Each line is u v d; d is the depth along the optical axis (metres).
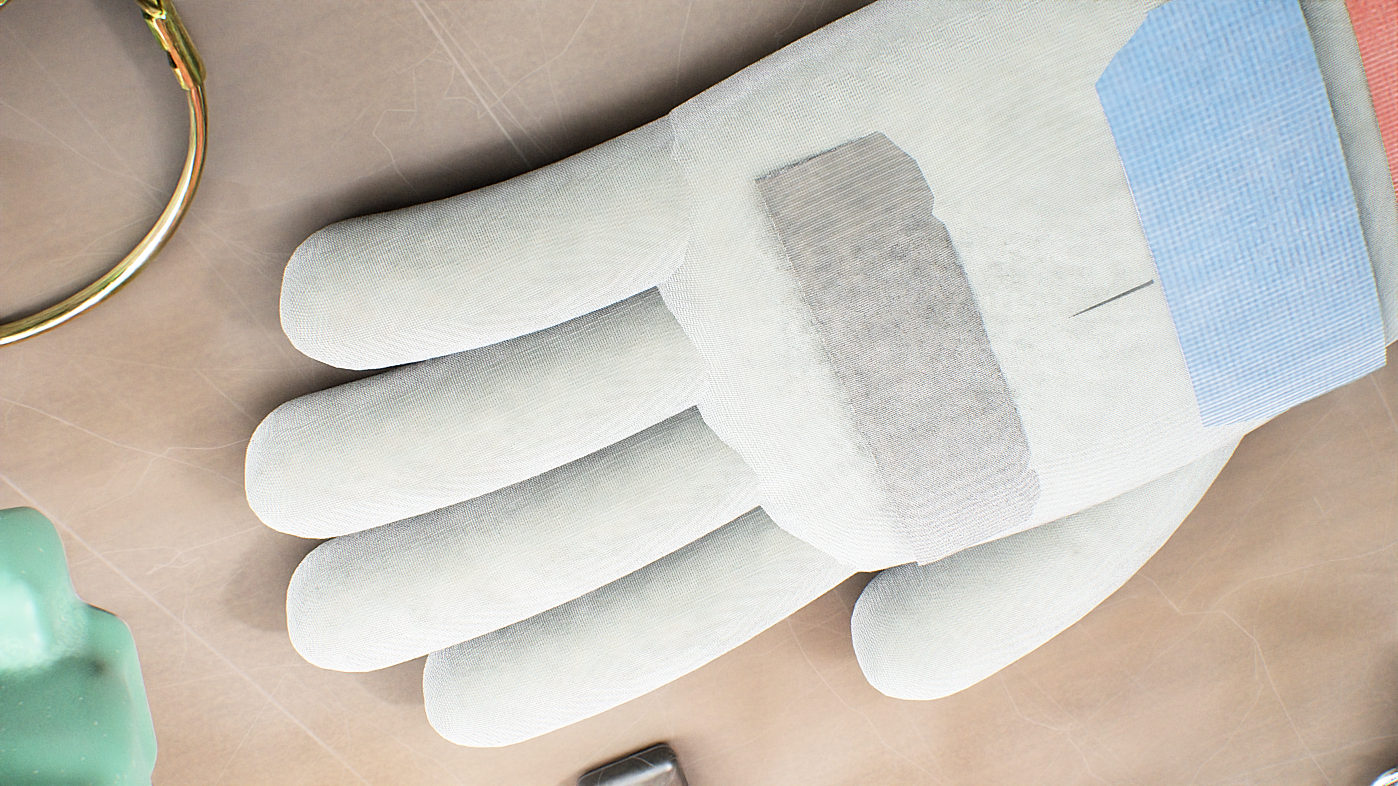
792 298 0.419
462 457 0.427
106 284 0.417
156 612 0.461
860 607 0.487
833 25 0.413
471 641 0.464
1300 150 0.418
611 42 0.420
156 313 0.428
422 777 0.496
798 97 0.407
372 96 0.415
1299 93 0.412
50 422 0.435
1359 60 0.416
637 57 0.422
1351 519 0.514
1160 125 0.411
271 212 0.422
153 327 0.429
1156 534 0.473
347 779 0.492
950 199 0.412
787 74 0.410
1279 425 0.497
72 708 0.251
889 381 0.427
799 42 0.414
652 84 0.425
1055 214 0.416
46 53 0.399
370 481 0.428
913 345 0.424
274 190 0.420
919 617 0.478
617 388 0.426
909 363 0.426
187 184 0.408
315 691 0.479
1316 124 0.416
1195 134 0.412
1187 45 0.406
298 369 0.440
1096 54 0.405
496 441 0.426
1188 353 0.436
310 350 0.417
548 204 0.410
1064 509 0.458
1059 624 0.481
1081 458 0.447
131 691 0.263
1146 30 0.405
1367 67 0.417
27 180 0.410
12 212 0.412
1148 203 0.417
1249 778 0.548
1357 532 0.517
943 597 0.477
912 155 0.408
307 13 0.405
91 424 0.437
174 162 0.414
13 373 0.428
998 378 0.432
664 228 0.412
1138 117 0.409
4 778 0.244
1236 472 0.501
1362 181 0.428
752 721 0.508
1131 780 0.541
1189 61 0.407
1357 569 0.522
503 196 0.412
